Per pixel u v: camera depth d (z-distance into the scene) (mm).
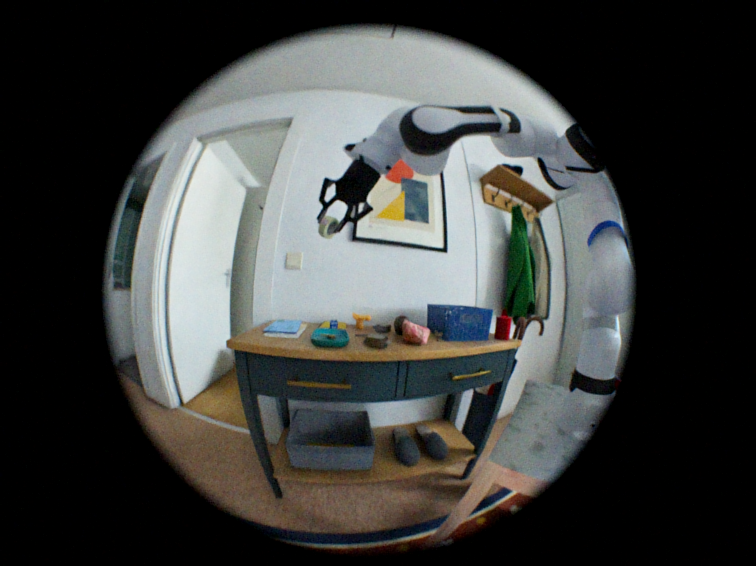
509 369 533
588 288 216
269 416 752
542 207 986
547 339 1075
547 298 860
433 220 891
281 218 789
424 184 887
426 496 471
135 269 591
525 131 193
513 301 906
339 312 830
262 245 762
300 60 516
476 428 707
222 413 856
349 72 672
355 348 468
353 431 736
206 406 850
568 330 1050
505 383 532
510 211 979
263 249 763
